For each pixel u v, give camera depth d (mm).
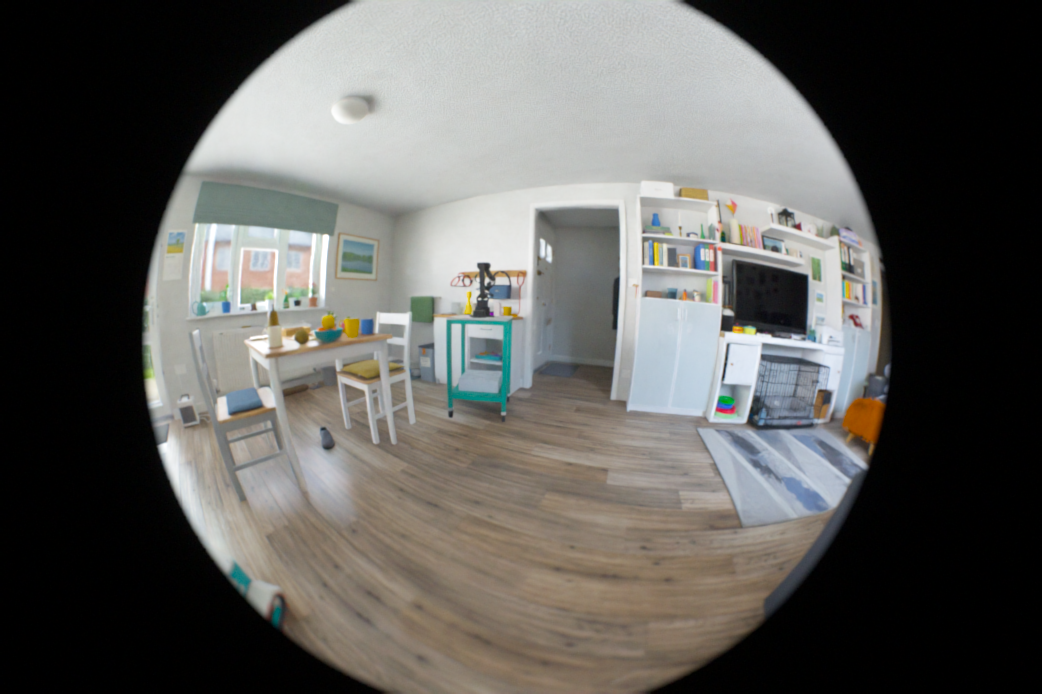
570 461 1469
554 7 421
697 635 263
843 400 1119
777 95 389
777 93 375
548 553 782
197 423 866
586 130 1445
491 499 1115
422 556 714
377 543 722
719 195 1833
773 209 1474
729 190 1717
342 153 1494
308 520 701
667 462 1355
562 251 4135
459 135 1568
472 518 972
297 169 1476
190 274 906
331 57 488
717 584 436
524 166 2109
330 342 1086
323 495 895
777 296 1585
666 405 2070
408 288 3440
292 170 1456
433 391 2637
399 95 997
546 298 3863
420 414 2046
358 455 1320
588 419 2085
